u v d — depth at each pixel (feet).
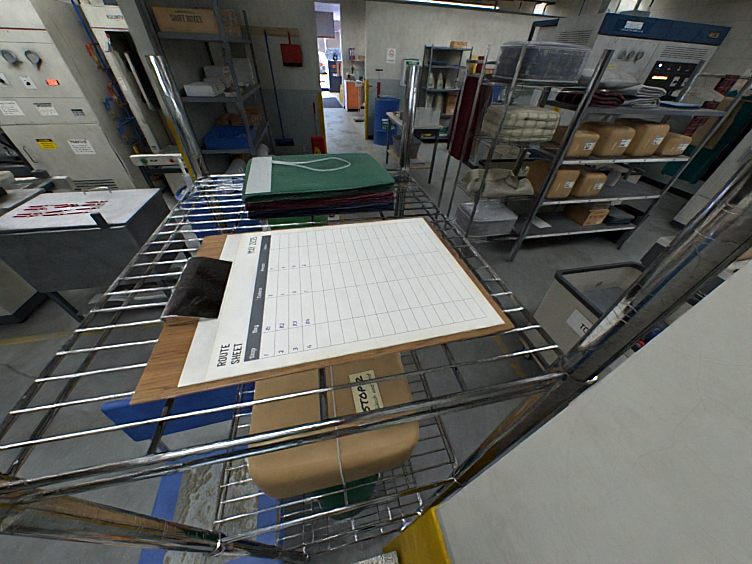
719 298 0.220
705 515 0.243
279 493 1.292
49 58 7.683
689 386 0.246
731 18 11.983
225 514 2.815
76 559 3.503
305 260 1.009
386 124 19.047
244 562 2.555
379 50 17.689
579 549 0.390
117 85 9.911
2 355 5.719
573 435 0.379
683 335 0.246
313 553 3.651
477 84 6.544
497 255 9.407
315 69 11.459
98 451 4.454
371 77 18.589
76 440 4.562
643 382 0.283
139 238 5.431
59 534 0.620
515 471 0.524
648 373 0.278
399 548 2.061
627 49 11.458
